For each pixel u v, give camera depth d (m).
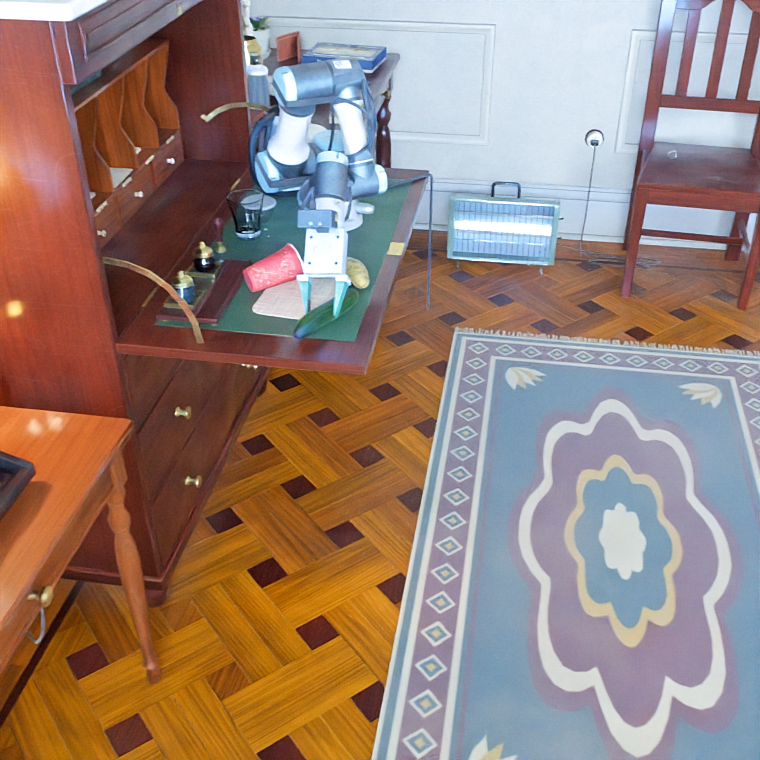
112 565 2.090
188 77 2.395
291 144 1.943
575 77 3.490
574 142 3.628
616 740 1.883
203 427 2.292
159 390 1.987
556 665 2.038
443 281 3.524
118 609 2.185
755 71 3.373
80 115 2.005
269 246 2.074
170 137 2.400
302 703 1.968
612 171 3.667
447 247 3.595
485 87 3.557
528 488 2.526
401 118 3.689
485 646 2.082
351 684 2.007
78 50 1.456
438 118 3.664
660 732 1.898
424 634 2.111
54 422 1.660
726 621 2.139
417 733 1.899
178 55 2.367
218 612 2.176
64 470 1.549
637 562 2.295
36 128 1.514
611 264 3.635
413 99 3.638
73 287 1.679
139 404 1.880
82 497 1.495
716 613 2.159
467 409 2.829
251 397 2.667
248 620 2.156
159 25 1.755
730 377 2.967
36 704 1.968
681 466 2.601
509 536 2.372
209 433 2.342
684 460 2.623
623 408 2.830
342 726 1.921
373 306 1.850
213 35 2.324
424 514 2.442
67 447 1.600
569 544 2.348
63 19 1.385
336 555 2.329
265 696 1.983
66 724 1.928
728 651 2.068
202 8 2.291
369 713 1.947
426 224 3.903
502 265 3.631
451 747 1.872
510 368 3.015
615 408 2.830
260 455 2.660
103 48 1.528
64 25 1.410
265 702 1.970
